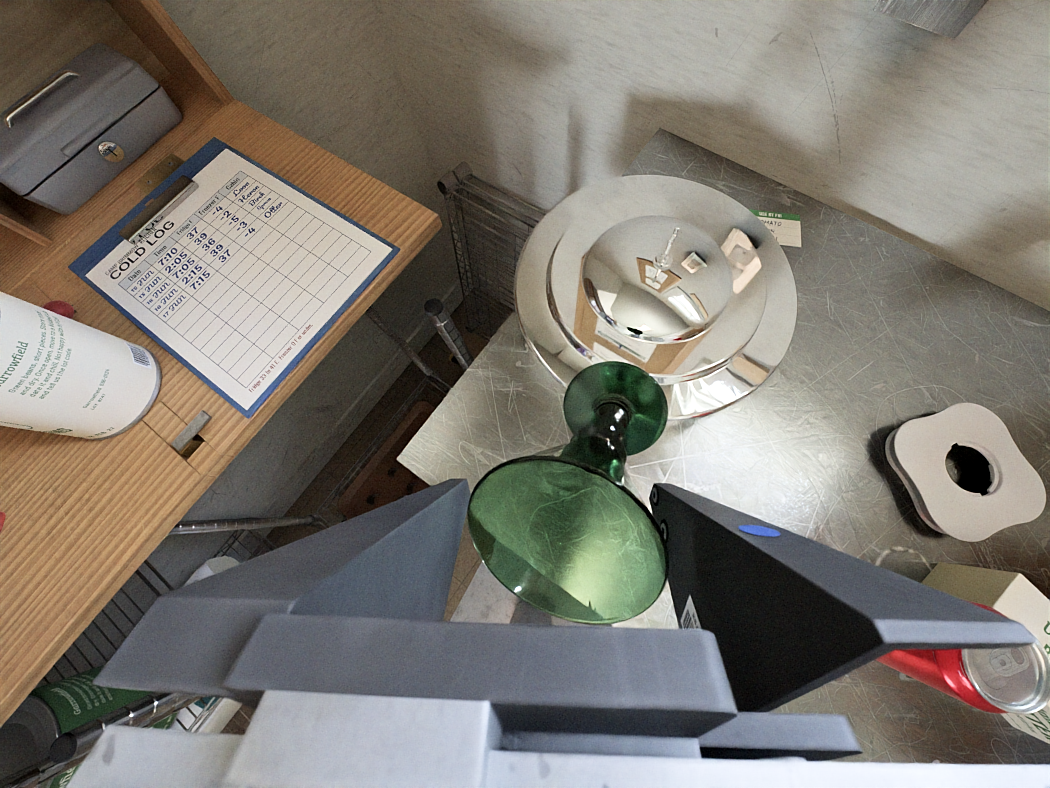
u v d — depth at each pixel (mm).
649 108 516
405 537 81
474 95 683
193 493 331
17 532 320
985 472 366
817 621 52
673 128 519
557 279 384
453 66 656
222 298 374
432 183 997
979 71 316
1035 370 393
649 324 354
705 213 399
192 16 476
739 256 383
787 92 410
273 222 399
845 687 321
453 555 122
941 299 421
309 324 361
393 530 75
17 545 317
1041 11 274
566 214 421
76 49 412
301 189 412
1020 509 335
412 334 1309
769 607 64
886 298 424
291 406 1020
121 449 338
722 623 81
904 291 425
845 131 408
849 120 398
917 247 441
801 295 429
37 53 392
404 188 928
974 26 299
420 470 391
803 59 380
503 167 803
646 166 492
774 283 386
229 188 416
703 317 355
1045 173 341
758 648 67
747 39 393
